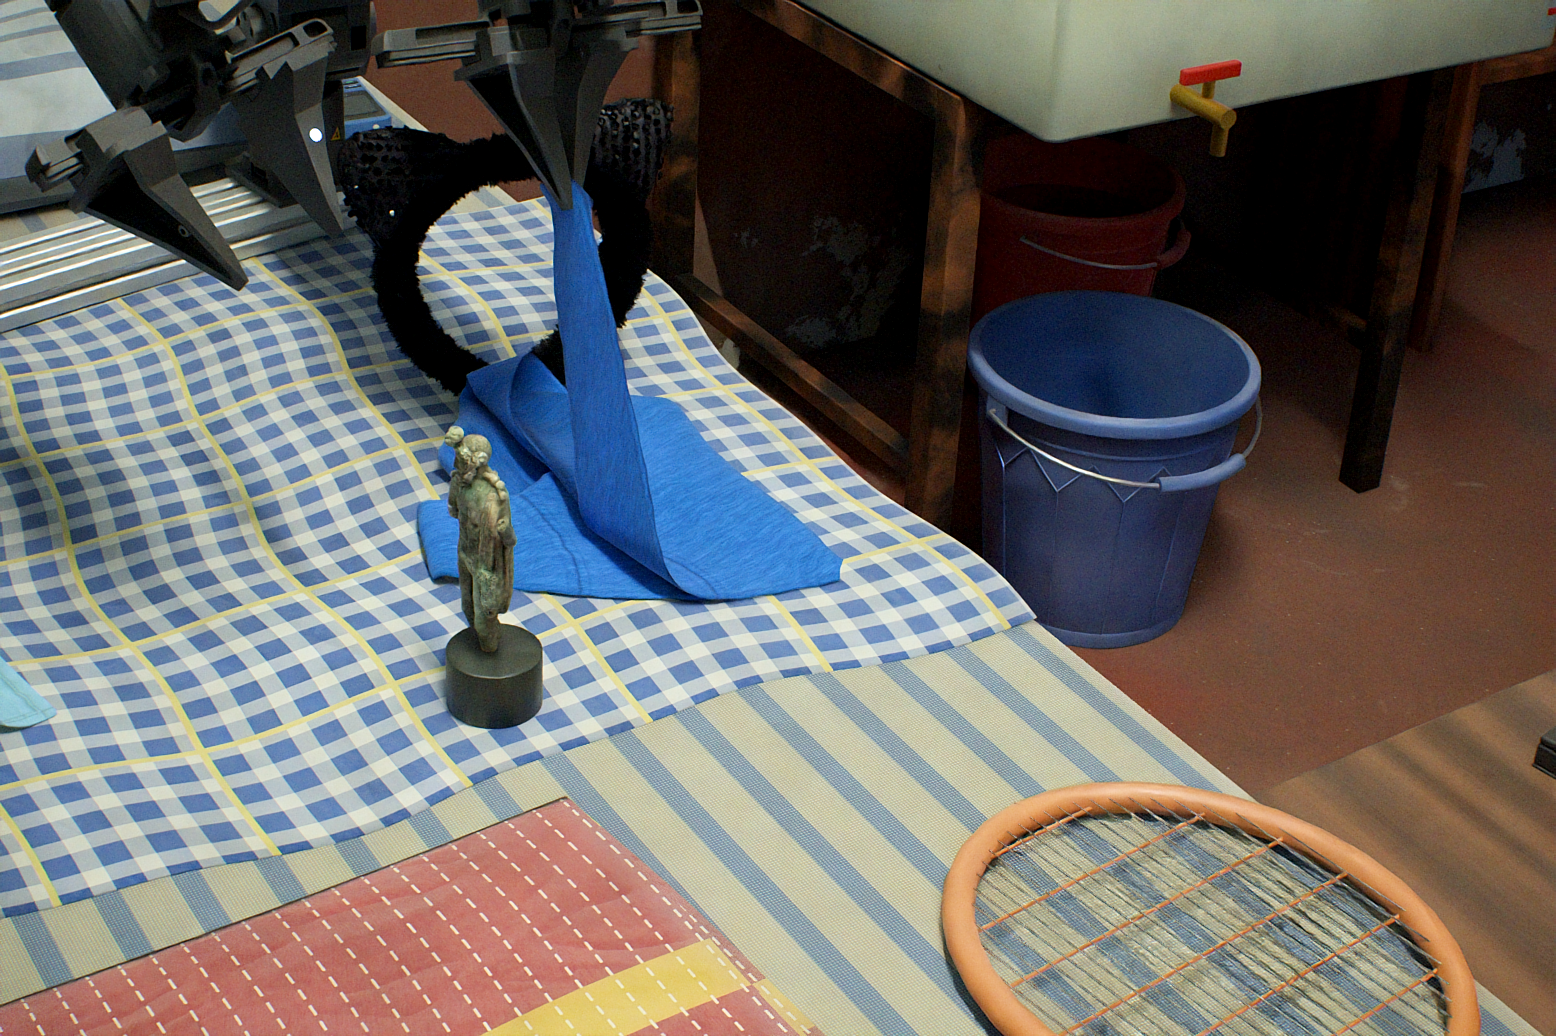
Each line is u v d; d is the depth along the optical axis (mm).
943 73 1866
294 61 1078
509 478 1278
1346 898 1032
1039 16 1746
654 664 1158
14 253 1441
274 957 959
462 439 1064
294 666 1142
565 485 1254
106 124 1022
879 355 2564
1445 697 2071
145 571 1205
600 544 1237
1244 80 1853
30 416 1333
